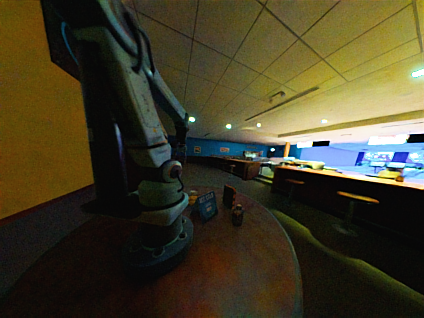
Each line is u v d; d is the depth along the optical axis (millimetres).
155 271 203
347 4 928
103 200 207
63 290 181
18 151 517
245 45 1319
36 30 575
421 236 1191
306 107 2846
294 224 1560
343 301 738
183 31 1201
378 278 895
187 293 185
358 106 3127
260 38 1232
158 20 1111
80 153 851
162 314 160
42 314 154
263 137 7772
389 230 1281
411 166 13060
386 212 1391
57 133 685
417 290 824
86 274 205
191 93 2456
